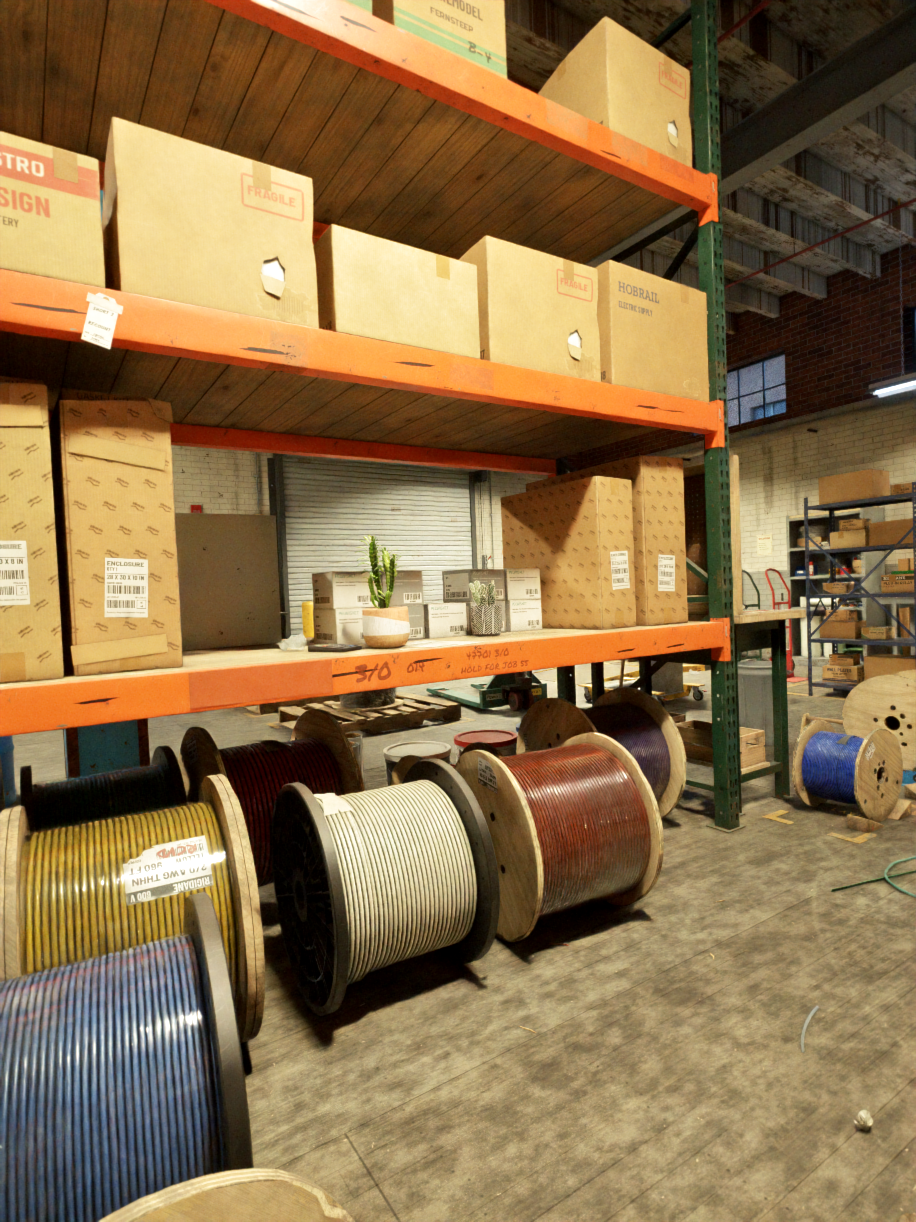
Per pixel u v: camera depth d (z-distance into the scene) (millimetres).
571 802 1980
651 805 2045
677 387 2692
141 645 1730
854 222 6972
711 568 2873
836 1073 1443
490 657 2175
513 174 2647
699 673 7936
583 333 2422
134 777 2109
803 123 4705
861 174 6145
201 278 1704
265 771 2199
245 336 1745
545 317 2329
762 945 1961
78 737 3654
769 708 4302
